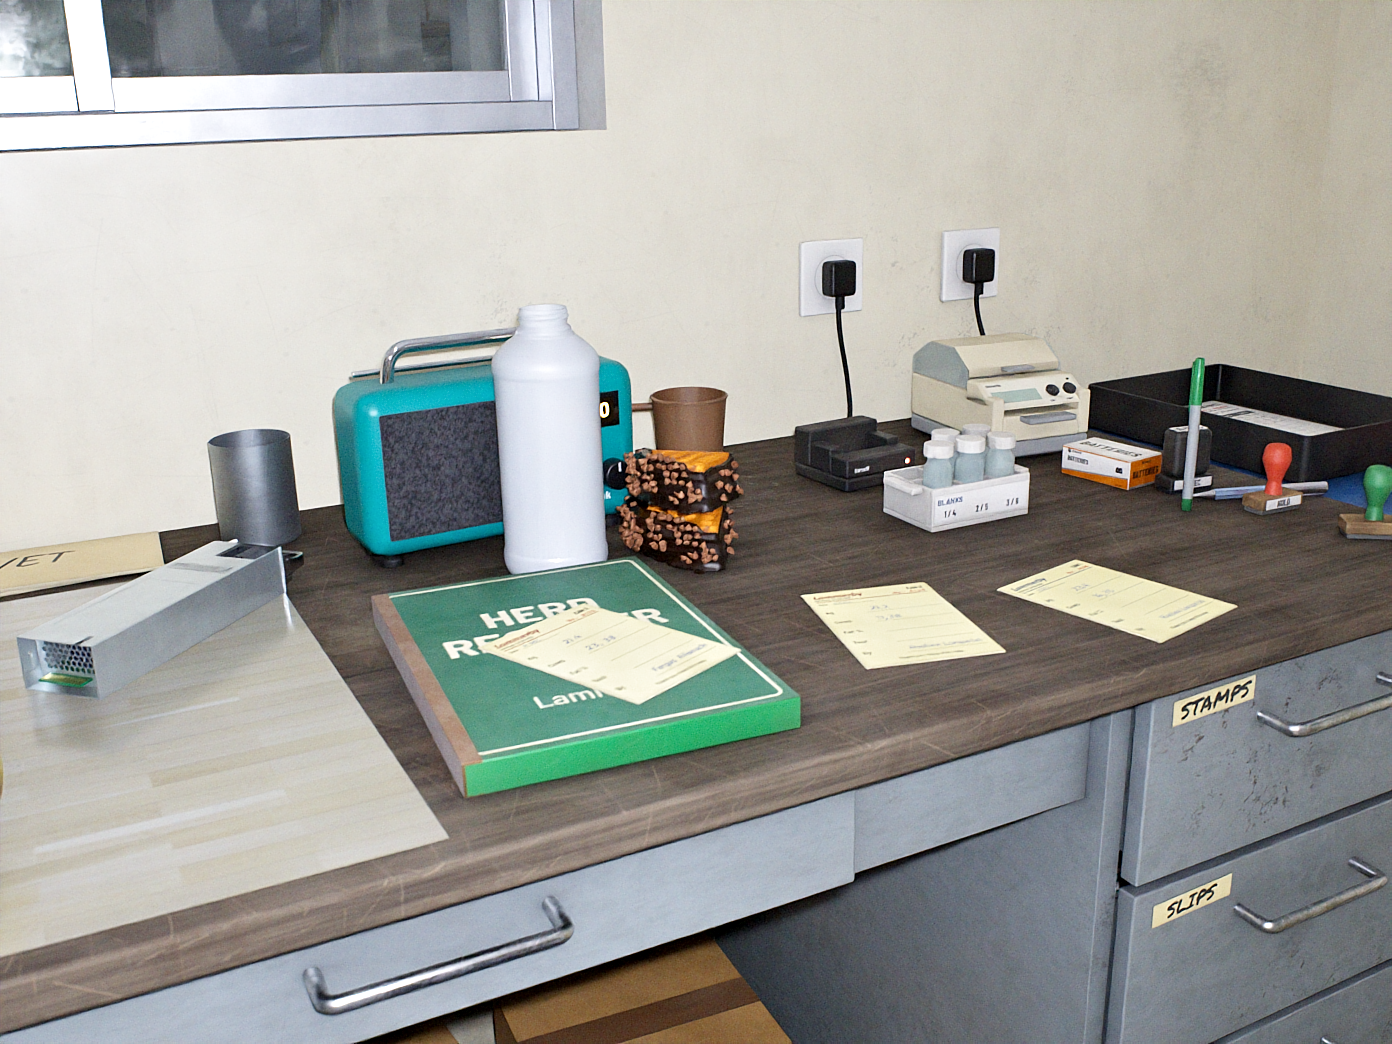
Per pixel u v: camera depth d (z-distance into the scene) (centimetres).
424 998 77.2
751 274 149.9
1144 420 161.8
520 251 136.8
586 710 82.8
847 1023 141.4
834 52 147.4
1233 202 181.4
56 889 68.6
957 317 164.8
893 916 129.6
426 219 131.5
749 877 86.2
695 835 83.2
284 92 132.6
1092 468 136.1
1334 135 185.6
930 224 159.3
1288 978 114.9
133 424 123.9
